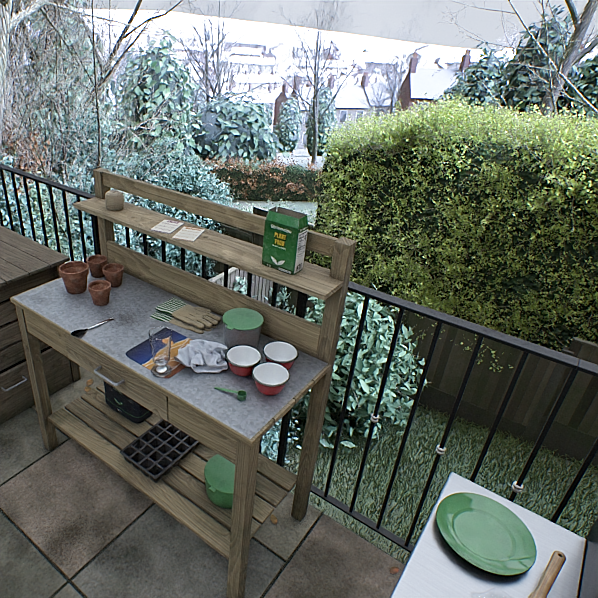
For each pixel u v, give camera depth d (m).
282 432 2.089
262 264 1.622
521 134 5.050
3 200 5.309
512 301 5.643
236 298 1.855
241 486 1.493
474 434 6.060
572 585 1.016
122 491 2.229
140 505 2.168
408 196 6.016
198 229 1.866
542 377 5.541
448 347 6.111
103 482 2.269
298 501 2.073
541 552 1.078
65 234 6.067
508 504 1.184
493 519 1.140
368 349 5.417
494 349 5.759
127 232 2.260
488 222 5.319
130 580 1.879
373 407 5.488
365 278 6.847
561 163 4.810
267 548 2.013
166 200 1.910
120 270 2.077
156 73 21.589
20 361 2.579
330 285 1.506
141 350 1.716
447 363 6.194
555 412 1.356
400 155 5.907
